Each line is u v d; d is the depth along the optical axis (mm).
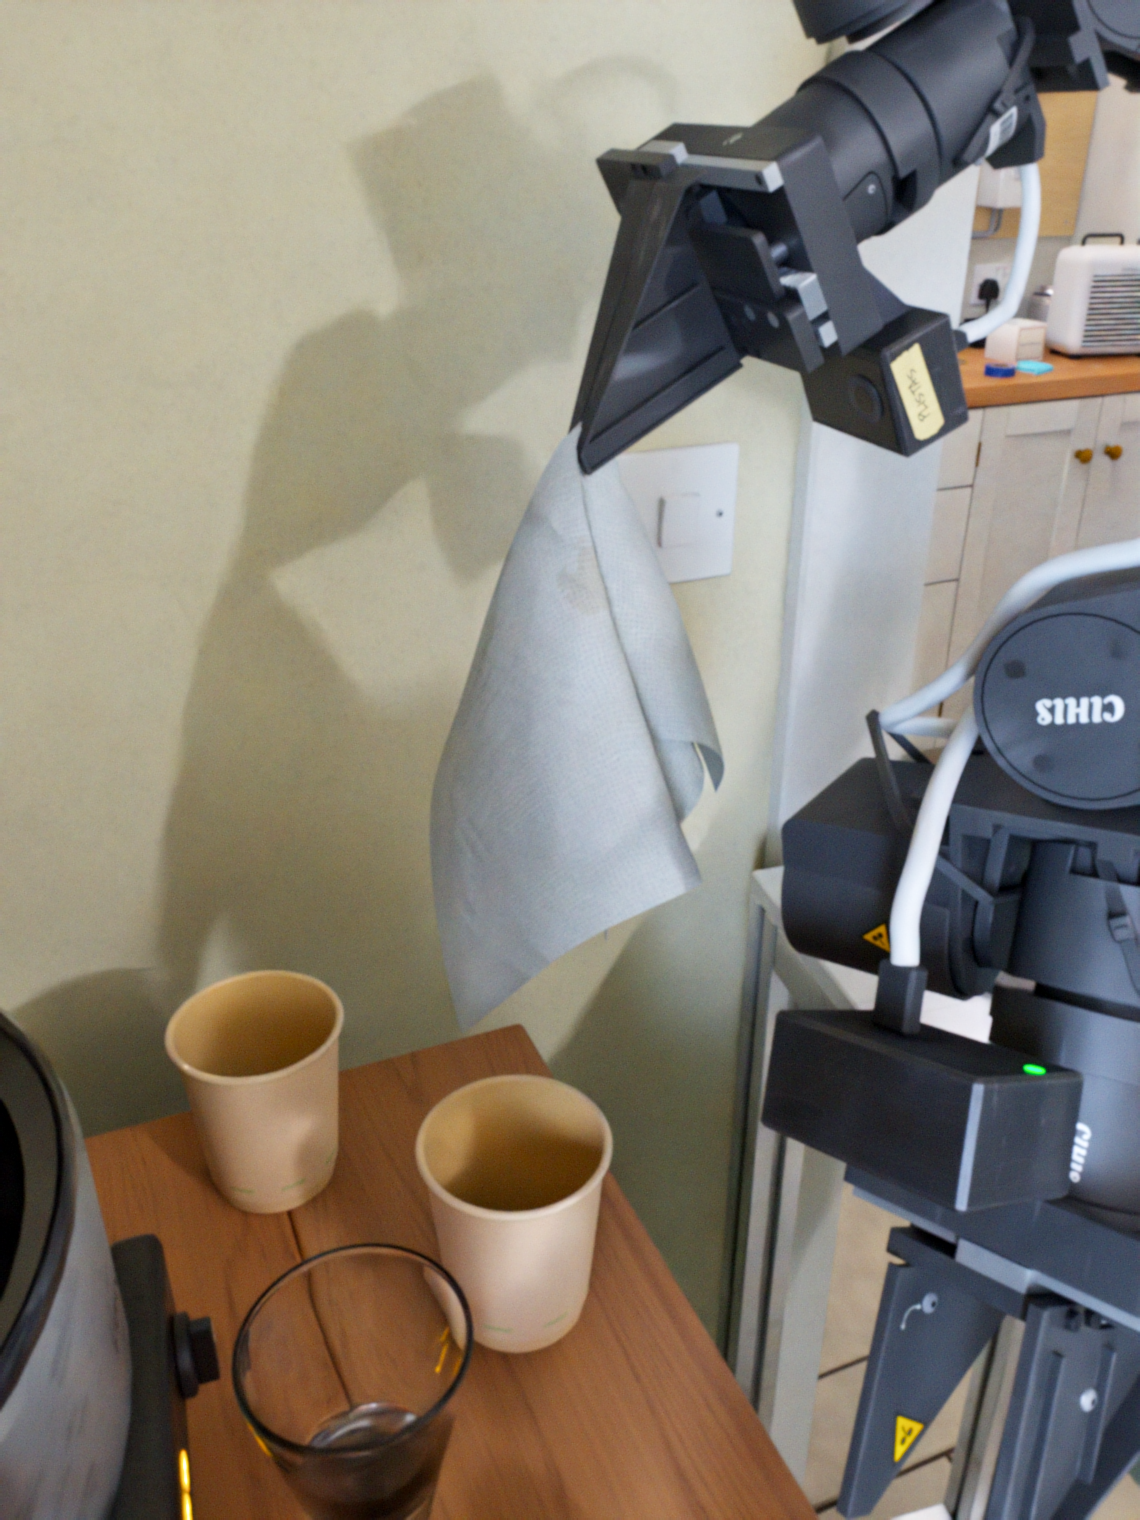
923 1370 375
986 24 433
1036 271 2975
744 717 872
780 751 885
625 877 445
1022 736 351
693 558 790
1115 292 2634
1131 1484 1407
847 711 882
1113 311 2650
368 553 714
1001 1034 370
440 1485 474
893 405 473
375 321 662
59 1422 344
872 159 430
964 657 389
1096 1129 349
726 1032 999
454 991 560
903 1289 365
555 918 463
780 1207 926
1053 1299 340
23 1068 429
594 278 698
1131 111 2755
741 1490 472
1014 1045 364
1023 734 351
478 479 721
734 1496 470
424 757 785
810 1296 1170
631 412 458
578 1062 949
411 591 734
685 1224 1081
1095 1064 348
